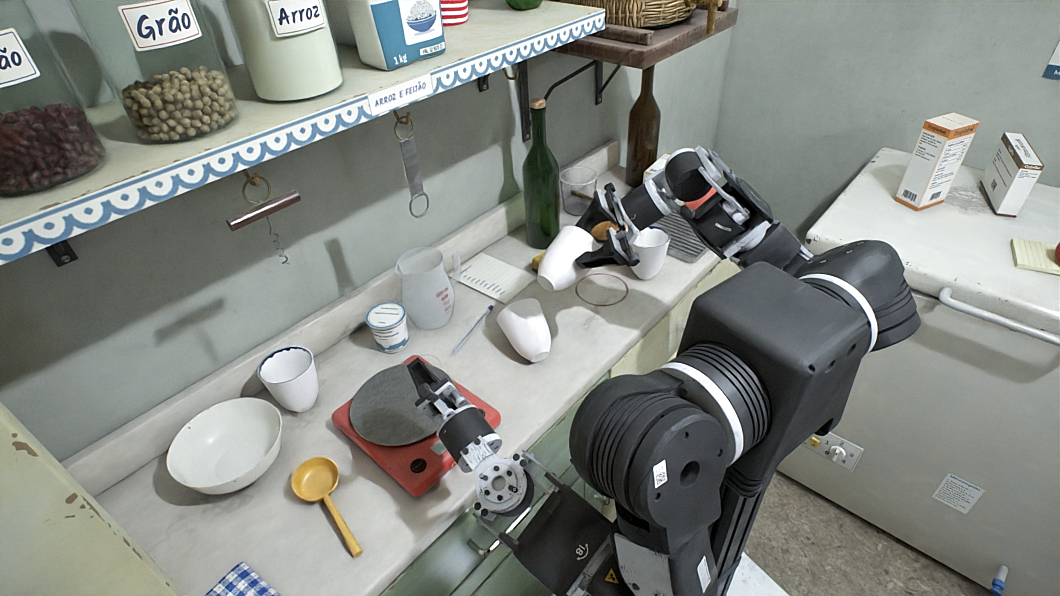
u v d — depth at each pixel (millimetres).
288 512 753
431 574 772
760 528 1609
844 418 1456
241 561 703
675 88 1632
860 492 1541
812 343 449
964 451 1279
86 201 459
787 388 446
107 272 709
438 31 696
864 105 1617
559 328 1012
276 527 737
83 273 689
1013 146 1263
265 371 853
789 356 442
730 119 1909
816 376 442
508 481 592
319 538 722
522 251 1207
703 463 434
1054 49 1295
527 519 950
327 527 733
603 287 1098
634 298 1067
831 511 1638
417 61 697
